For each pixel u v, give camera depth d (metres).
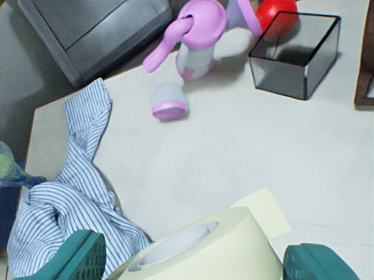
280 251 0.380
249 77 0.492
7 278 0.612
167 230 0.469
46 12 0.835
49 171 0.666
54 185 0.449
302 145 0.412
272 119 0.447
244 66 0.505
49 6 0.829
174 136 0.527
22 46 1.237
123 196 0.537
